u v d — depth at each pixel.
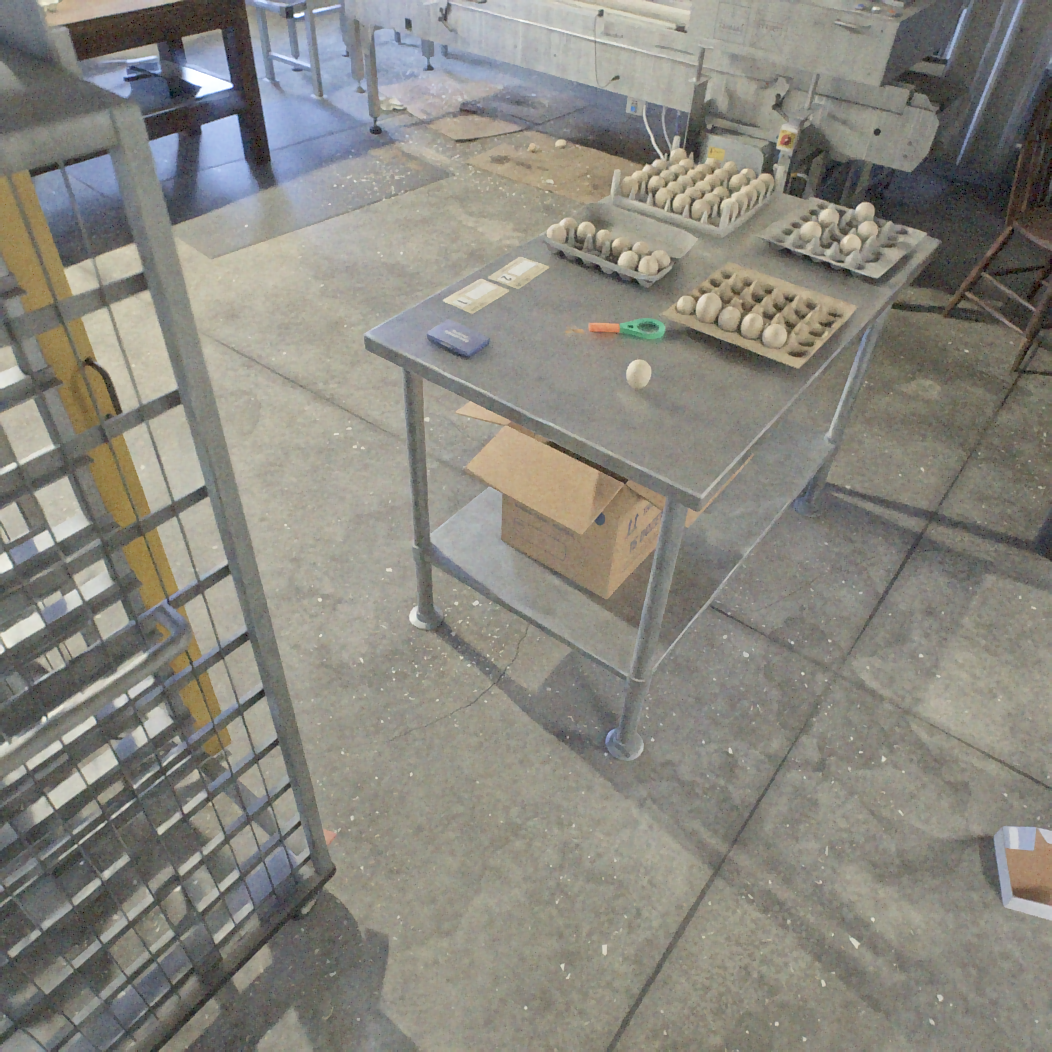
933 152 4.635
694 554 2.115
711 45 3.232
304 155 4.485
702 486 1.384
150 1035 1.377
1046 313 3.130
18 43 0.745
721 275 1.869
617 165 4.567
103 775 1.509
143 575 1.384
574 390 1.564
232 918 1.428
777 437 2.473
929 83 3.374
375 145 4.626
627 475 1.440
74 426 1.167
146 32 3.636
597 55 3.722
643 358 1.650
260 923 1.506
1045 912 1.759
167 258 0.754
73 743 1.418
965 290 3.428
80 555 0.857
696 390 1.579
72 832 1.058
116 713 1.463
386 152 4.562
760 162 3.420
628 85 3.709
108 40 3.529
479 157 4.569
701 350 1.679
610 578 1.949
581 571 1.995
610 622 1.946
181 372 0.828
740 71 3.387
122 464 1.255
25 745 0.812
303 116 4.888
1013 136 4.387
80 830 1.044
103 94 0.681
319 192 4.166
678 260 1.889
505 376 1.587
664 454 1.439
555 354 1.648
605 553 1.907
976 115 4.421
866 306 1.830
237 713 1.182
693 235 1.922
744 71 3.378
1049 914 1.760
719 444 1.465
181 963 1.461
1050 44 4.108
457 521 2.165
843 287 1.887
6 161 0.622
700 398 1.561
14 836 1.422
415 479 1.922
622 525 1.853
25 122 0.631
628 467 1.429
